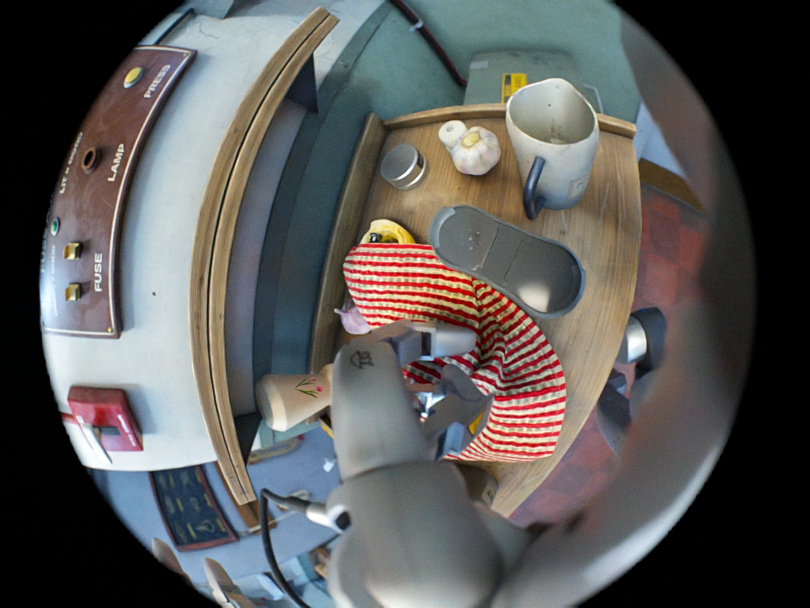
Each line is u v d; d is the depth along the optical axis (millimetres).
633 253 142
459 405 111
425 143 297
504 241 137
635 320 232
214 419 125
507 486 200
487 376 183
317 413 394
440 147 282
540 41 219
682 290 416
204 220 100
